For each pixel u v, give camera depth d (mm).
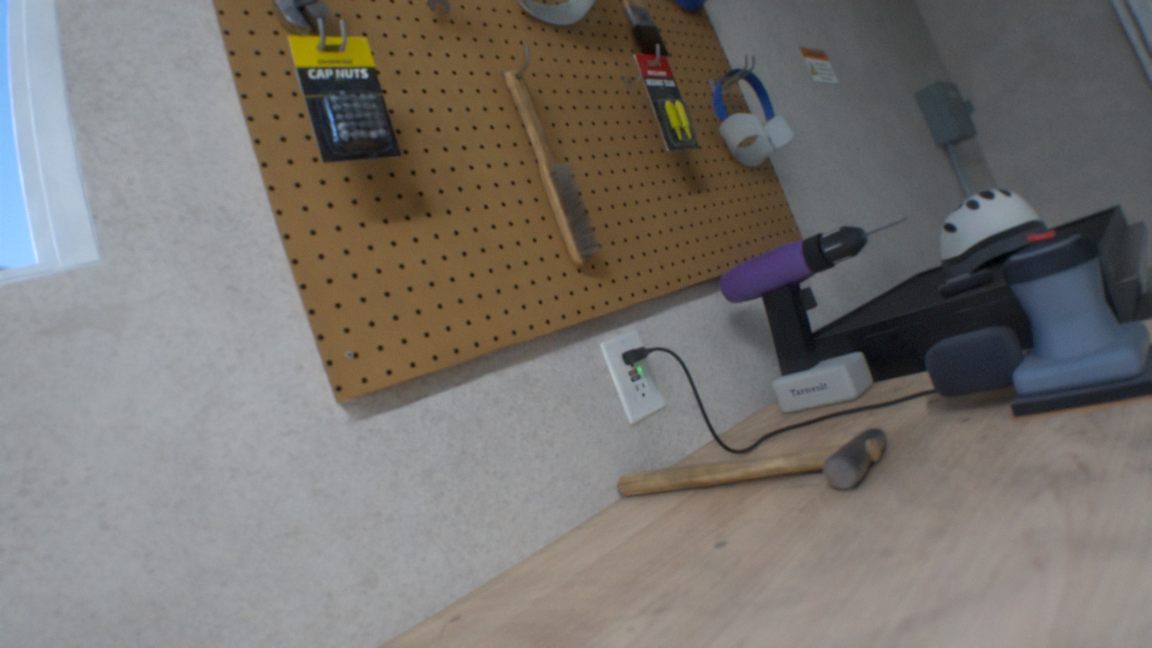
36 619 365
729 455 711
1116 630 195
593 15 898
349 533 524
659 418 788
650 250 830
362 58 560
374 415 566
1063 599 231
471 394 633
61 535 393
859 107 1519
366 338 557
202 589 442
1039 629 222
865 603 302
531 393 678
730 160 1015
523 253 695
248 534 474
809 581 350
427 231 626
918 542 340
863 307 1160
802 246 754
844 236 712
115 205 474
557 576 525
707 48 1075
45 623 369
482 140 703
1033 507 317
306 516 506
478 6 758
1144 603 198
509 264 679
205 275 507
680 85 986
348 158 535
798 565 376
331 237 562
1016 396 506
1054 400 427
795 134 1243
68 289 438
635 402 763
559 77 813
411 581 544
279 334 533
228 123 551
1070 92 1956
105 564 406
